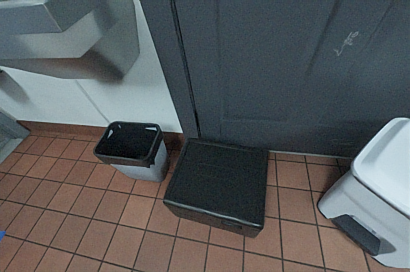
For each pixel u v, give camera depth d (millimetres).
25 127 1389
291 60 597
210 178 731
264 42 567
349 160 953
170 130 1059
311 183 906
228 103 809
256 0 485
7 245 916
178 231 853
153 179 981
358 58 556
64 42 354
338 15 475
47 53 385
